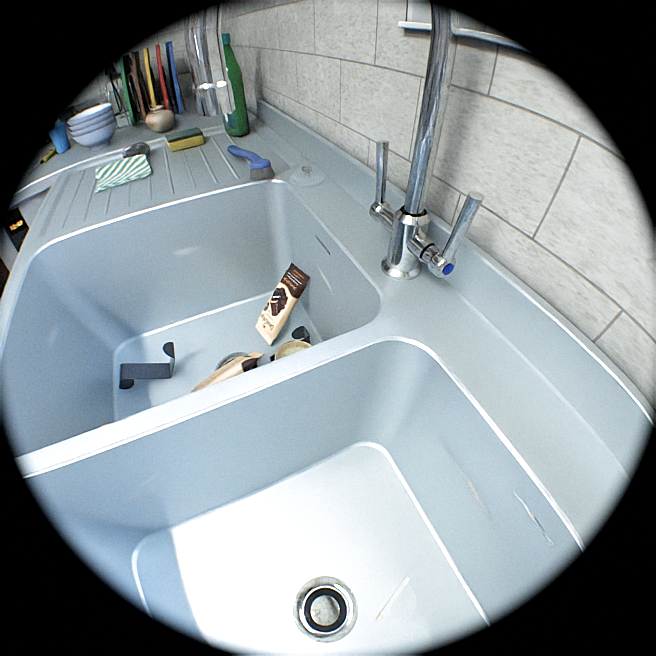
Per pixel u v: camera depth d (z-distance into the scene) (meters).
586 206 0.206
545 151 0.219
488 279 0.309
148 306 0.641
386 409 0.427
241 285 0.717
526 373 0.285
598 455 0.227
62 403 0.407
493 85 0.234
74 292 0.531
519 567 0.260
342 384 0.348
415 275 0.374
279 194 0.587
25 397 0.329
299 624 0.349
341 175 0.526
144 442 0.258
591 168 0.190
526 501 0.235
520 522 0.247
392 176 0.422
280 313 0.631
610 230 0.195
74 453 0.234
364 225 0.459
